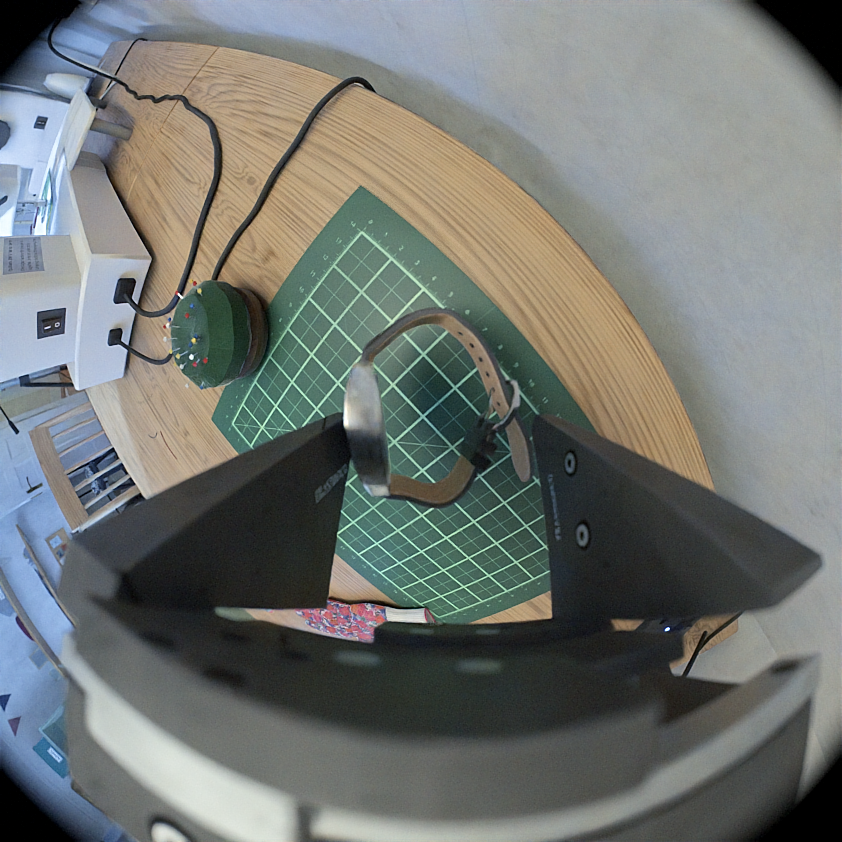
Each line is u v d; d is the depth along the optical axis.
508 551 0.181
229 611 0.583
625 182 0.079
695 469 0.132
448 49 0.064
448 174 0.116
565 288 0.124
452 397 0.155
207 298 0.125
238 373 0.154
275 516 0.055
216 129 0.121
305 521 0.069
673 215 0.070
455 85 0.093
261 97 0.107
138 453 0.285
